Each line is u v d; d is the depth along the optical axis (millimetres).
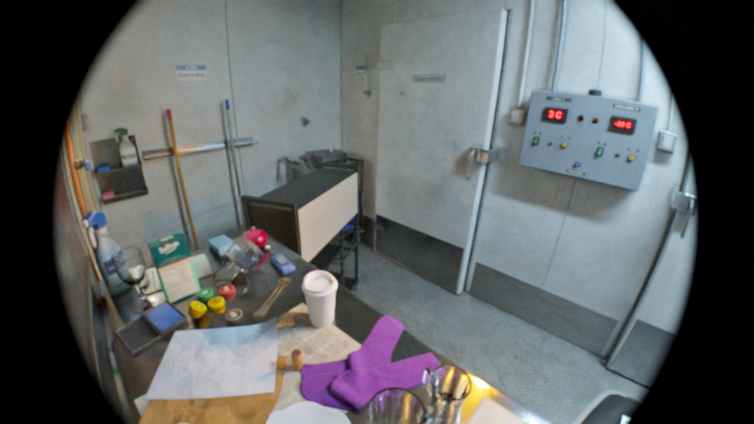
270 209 1207
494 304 2078
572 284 1643
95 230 648
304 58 2262
